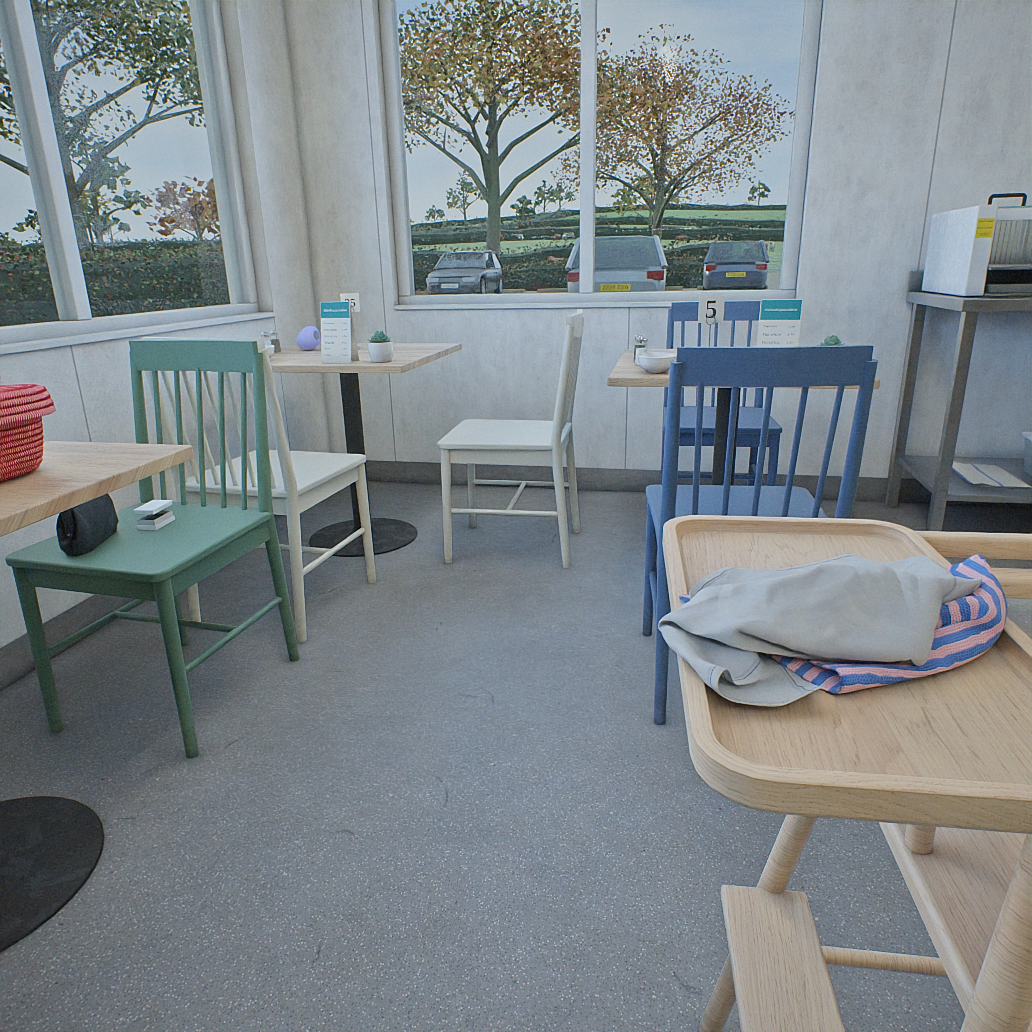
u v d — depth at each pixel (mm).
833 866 1331
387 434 3695
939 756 410
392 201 3396
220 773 1616
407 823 1458
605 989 1116
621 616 2286
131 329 2398
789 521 747
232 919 1252
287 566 2733
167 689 1947
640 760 1625
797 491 1954
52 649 1743
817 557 685
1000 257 2675
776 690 474
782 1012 745
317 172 3363
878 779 376
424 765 1626
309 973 1153
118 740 1739
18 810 1502
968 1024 461
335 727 1768
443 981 1135
